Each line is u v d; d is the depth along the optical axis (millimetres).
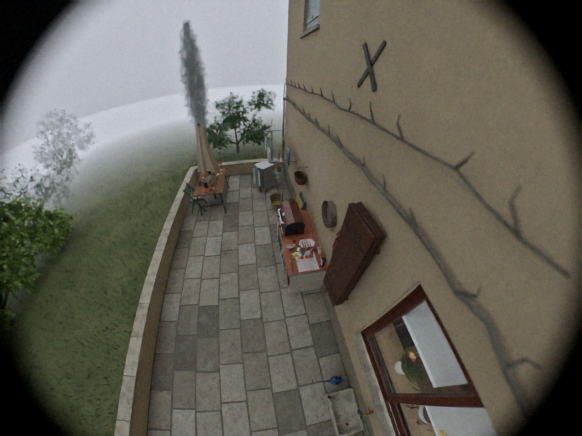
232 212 5221
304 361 2656
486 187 636
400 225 1319
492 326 566
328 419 1998
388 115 1239
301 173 3966
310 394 2276
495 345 523
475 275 717
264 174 5485
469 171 712
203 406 2030
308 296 3535
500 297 576
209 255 4128
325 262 3178
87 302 2865
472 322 710
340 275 2111
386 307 1537
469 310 737
